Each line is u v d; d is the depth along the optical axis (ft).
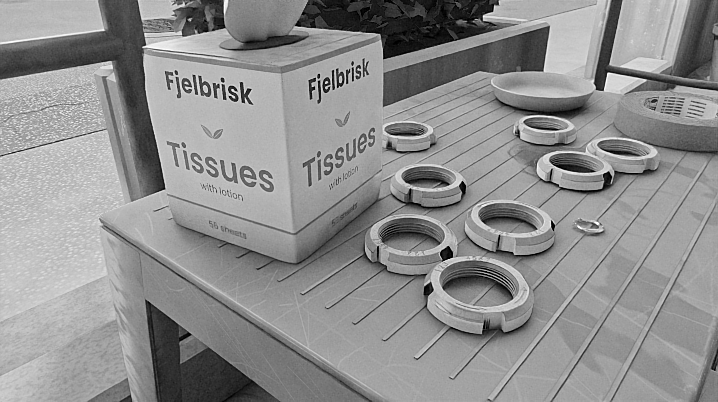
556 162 1.496
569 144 1.671
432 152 1.623
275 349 0.926
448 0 3.250
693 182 1.405
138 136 2.003
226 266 1.078
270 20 1.122
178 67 1.013
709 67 8.409
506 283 0.987
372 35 1.148
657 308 0.940
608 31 3.497
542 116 1.790
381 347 0.863
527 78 2.230
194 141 1.074
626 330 0.893
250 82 0.935
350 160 1.159
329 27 2.585
